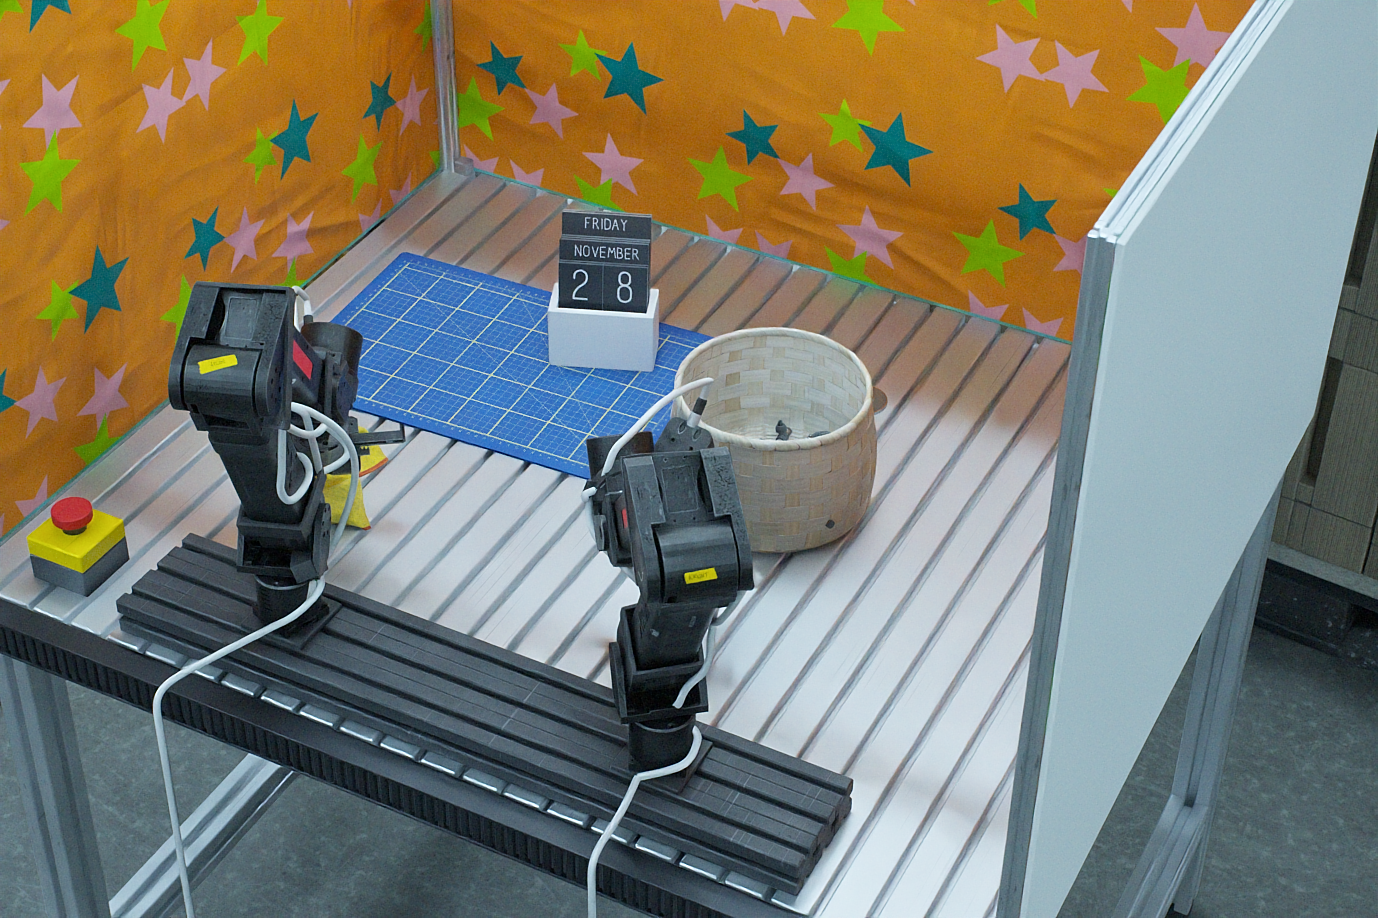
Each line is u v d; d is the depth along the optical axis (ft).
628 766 7.015
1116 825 10.687
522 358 8.920
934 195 8.987
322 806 10.693
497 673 7.373
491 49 9.608
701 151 9.391
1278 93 6.166
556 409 8.670
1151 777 10.929
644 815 6.960
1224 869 10.493
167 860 9.473
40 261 7.792
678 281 9.372
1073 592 5.671
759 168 9.303
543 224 9.722
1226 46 5.776
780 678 7.569
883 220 9.161
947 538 8.181
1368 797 10.860
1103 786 6.898
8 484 7.985
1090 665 6.152
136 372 8.456
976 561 8.044
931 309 12.034
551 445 8.498
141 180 8.154
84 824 8.665
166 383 8.644
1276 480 8.346
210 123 8.421
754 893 6.857
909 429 8.627
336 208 9.349
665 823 6.935
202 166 8.452
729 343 8.277
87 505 7.795
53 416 8.097
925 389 8.825
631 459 6.166
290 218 9.069
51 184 7.728
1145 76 8.300
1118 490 5.805
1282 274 7.112
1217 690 9.424
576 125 9.617
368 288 9.275
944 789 7.227
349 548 8.084
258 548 7.442
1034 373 8.918
